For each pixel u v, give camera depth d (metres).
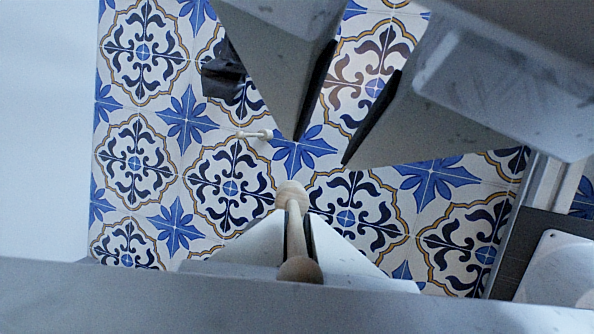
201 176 0.476
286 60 0.053
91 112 0.511
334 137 0.410
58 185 0.482
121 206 0.528
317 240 0.093
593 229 0.307
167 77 0.467
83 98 0.491
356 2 0.379
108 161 0.522
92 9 0.473
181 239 0.504
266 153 0.440
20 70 0.396
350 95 0.397
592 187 0.340
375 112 0.061
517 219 0.325
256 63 0.058
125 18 0.472
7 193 0.413
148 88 0.479
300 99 0.062
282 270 0.063
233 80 0.410
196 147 0.471
